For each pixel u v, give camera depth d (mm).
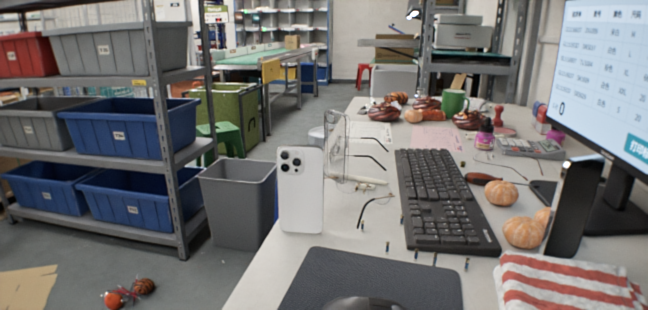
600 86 605
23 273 1645
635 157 505
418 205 621
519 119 1249
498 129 1082
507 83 1808
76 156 1746
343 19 6942
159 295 1550
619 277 387
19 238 1945
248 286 450
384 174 787
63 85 1595
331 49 7112
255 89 3277
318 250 517
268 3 7167
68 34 1525
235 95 3018
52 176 2322
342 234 561
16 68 1688
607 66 582
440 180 703
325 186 730
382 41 2248
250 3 7253
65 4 1925
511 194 615
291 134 3889
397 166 804
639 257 472
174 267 1740
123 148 1688
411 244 516
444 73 4231
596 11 610
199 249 1885
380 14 6745
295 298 425
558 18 1210
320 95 6072
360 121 1226
